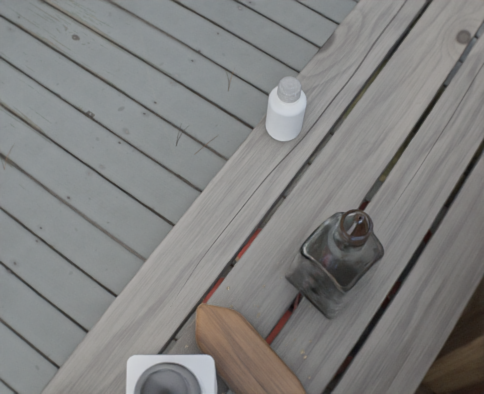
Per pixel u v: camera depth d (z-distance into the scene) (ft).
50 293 3.988
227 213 2.660
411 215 2.669
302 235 2.628
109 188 4.269
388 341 2.465
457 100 2.893
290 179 2.727
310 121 2.833
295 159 2.760
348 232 1.984
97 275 4.037
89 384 2.383
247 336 2.292
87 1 4.883
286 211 2.668
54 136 4.414
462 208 2.685
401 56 2.980
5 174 4.298
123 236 4.141
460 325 3.178
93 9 4.852
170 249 2.597
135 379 1.791
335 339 2.466
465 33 3.046
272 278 2.557
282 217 2.657
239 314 2.328
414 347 2.456
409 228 2.647
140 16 4.822
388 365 2.428
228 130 4.450
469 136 2.821
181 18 4.819
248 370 2.244
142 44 4.724
